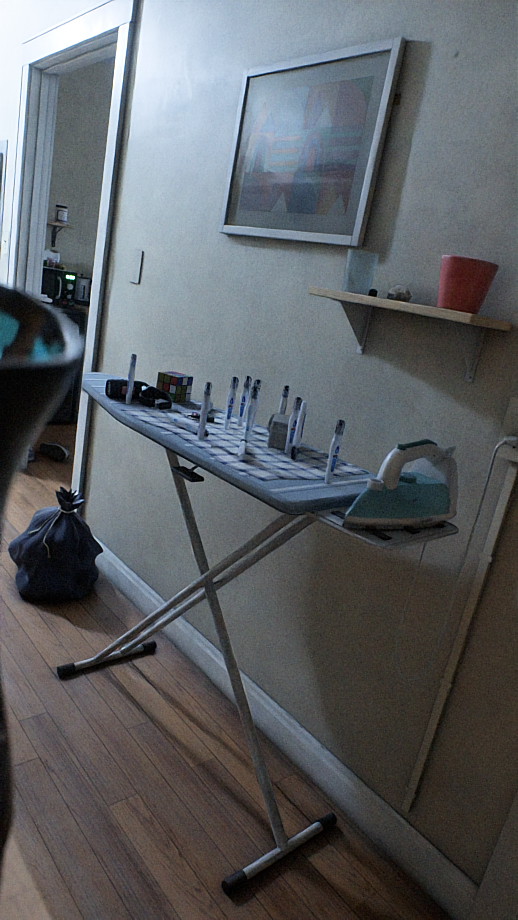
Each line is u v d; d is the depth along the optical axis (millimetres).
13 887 378
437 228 1299
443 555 1329
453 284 1143
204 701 1892
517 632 1208
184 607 1721
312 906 1305
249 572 1840
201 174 1924
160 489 2201
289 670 1726
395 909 1331
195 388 2005
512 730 1225
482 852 1287
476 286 1132
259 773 1443
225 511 1915
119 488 2436
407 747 1426
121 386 1624
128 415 1485
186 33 1947
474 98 1218
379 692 1482
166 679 1962
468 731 1301
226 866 1362
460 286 1137
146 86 2143
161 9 2049
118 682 1905
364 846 1477
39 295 3290
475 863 1301
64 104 4384
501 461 1217
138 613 2307
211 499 1968
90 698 1812
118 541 2465
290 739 1711
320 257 1559
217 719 1824
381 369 1432
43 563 2242
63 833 1368
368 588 1494
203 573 1563
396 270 1385
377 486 1060
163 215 2100
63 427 4555
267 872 1365
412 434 1375
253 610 1835
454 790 1334
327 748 1626
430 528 1136
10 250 3183
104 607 2305
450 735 1335
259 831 1467
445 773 1349
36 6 2842
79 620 2192
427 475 1187
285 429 1406
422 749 1377
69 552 2242
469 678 1294
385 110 1359
